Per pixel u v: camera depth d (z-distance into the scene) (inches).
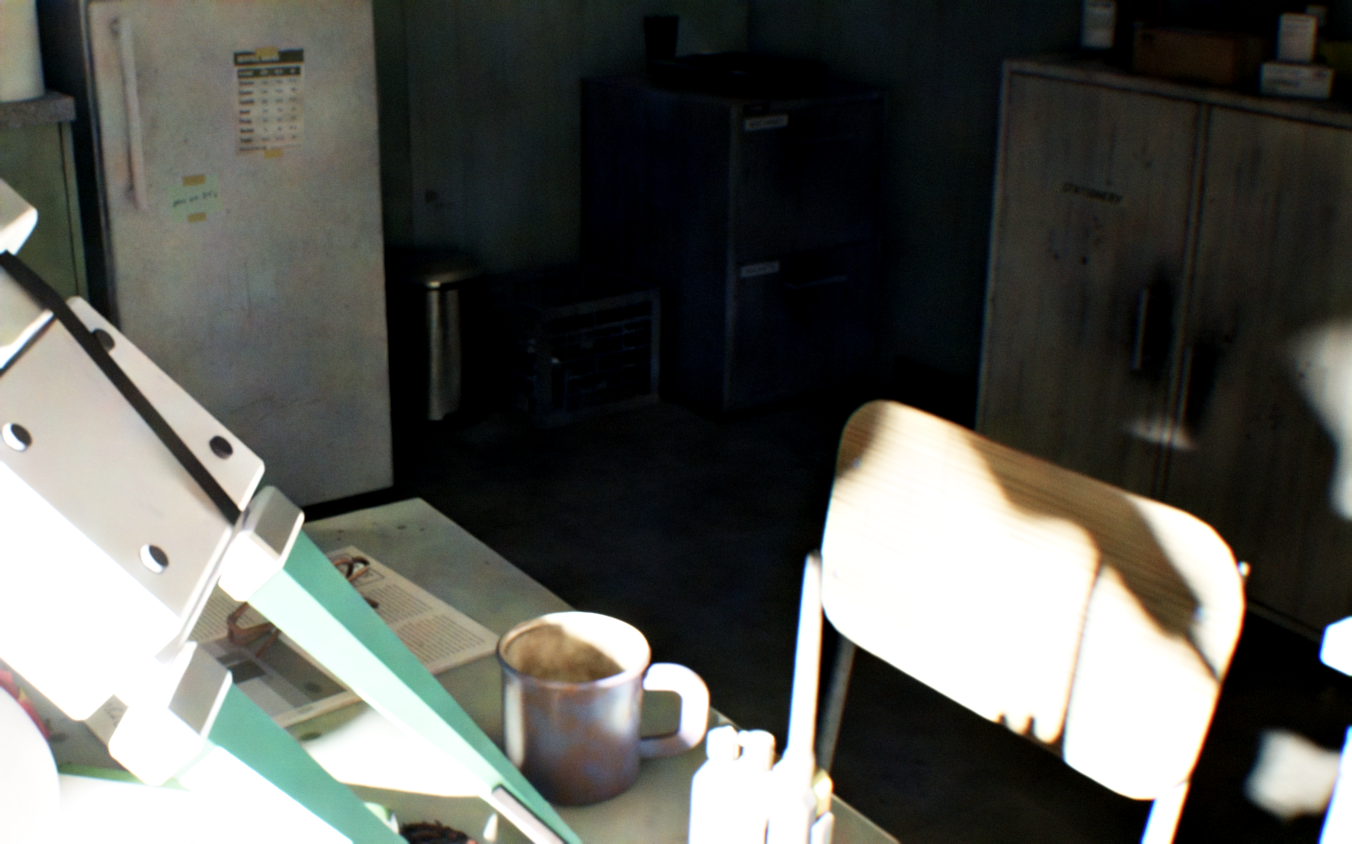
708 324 139.55
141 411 12.75
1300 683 91.38
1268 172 89.07
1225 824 78.79
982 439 45.85
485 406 146.43
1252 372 93.17
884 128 137.65
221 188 113.42
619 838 34.23
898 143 140.07
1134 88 97.25
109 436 12.59
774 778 27.94
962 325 137.30
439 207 149.05
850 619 51.29
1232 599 38.31
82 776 33.64
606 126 148.16
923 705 93.21
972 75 129.80
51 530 11.43
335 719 39.91
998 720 45.74
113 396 13.02
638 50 152.24
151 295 113.92
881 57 139.65
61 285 113.02
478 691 40.79
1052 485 43.52
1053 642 43.74
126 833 31.52
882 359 148.18
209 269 115.07
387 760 37.93
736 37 156.32
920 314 142.07
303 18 111.71
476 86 146.51
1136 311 101.04
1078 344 106.44
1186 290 96.80
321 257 118.35
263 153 113.75
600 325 141.62
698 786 28.57
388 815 31.64
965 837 80.29
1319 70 87.17
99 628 11.73
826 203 137.61
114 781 33.39
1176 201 96.09
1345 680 90.66
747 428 139.78
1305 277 88.13
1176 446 100.01
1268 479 93.48
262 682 41.65
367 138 116.72
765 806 27.74
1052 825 80.49
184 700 11.64
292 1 110.97
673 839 34.04
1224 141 91.61
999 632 45.57
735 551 115.71
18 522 11.46
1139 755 41.12
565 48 148.96
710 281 137.97
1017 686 45.01
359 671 14.24
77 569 11.53
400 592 46.24
